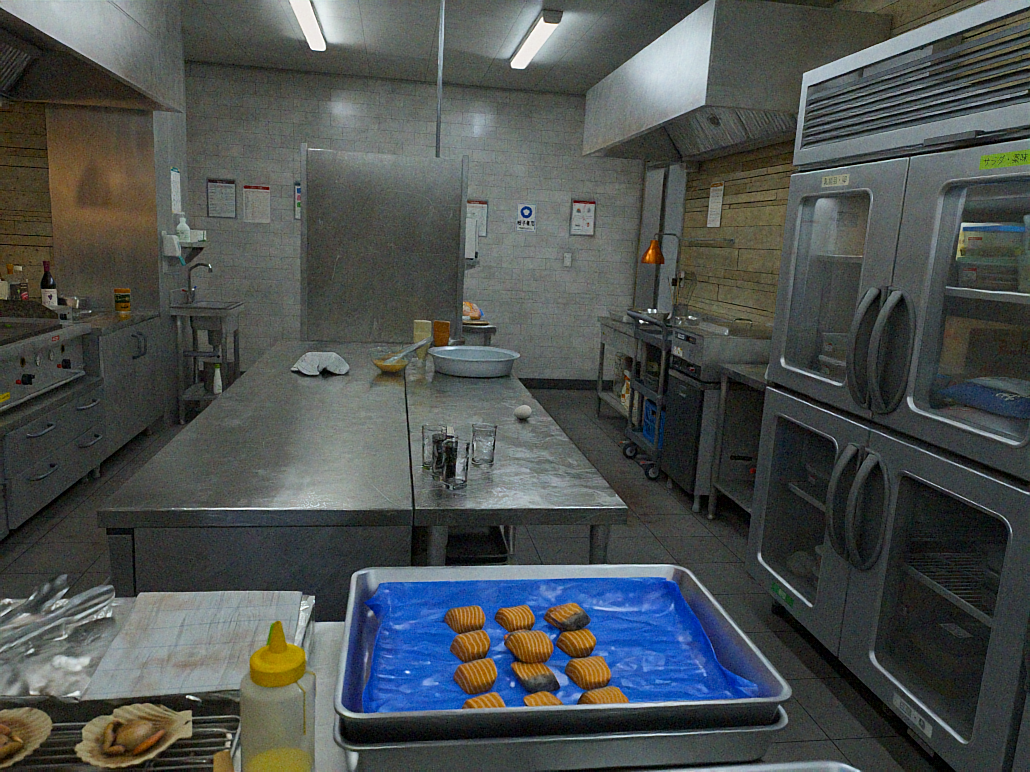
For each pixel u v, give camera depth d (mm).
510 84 6392
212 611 971
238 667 852
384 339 3884
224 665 855
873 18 3451
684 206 5897
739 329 3872
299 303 6650
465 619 995
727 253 5117
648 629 1025
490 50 5282
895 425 2075
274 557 1524
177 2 4369
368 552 1552
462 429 2202
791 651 2643
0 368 3053
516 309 6951
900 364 2056
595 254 6963
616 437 5473
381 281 3826
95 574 2940
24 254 4651
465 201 3787
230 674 837
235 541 1506
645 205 6844
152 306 4820
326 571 1546
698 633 987
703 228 5530
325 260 3765
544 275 6929
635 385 4791
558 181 6784
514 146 6668
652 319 4311
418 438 2079
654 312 5429
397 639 967
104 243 4707
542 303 6977
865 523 2191
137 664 848
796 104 3474
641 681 905
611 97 4897
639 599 1090
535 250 6873
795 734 2187
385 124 6471
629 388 5409
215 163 6329
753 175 4774
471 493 1653
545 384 7130
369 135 6469
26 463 3101
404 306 3867
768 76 3430
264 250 6521
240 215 6437
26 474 3103
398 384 2814
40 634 903
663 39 3960
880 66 3350
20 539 3221
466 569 1070
